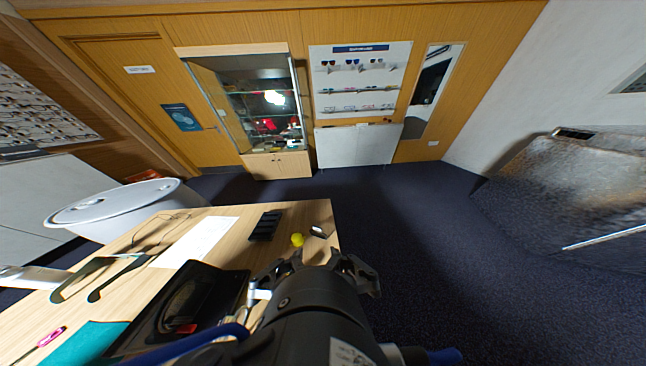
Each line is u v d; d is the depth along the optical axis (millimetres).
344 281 102
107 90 1430
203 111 1699
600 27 1002
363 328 67
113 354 160
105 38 1213
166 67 1390
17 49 1050
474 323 617
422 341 578
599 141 674
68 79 1257
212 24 1168
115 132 1512
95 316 273
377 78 1494
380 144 1821
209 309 263
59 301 295
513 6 1204
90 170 1154
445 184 1693
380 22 1221
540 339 566
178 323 214
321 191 1695
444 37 1317
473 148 1910
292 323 58
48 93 1153
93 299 291
